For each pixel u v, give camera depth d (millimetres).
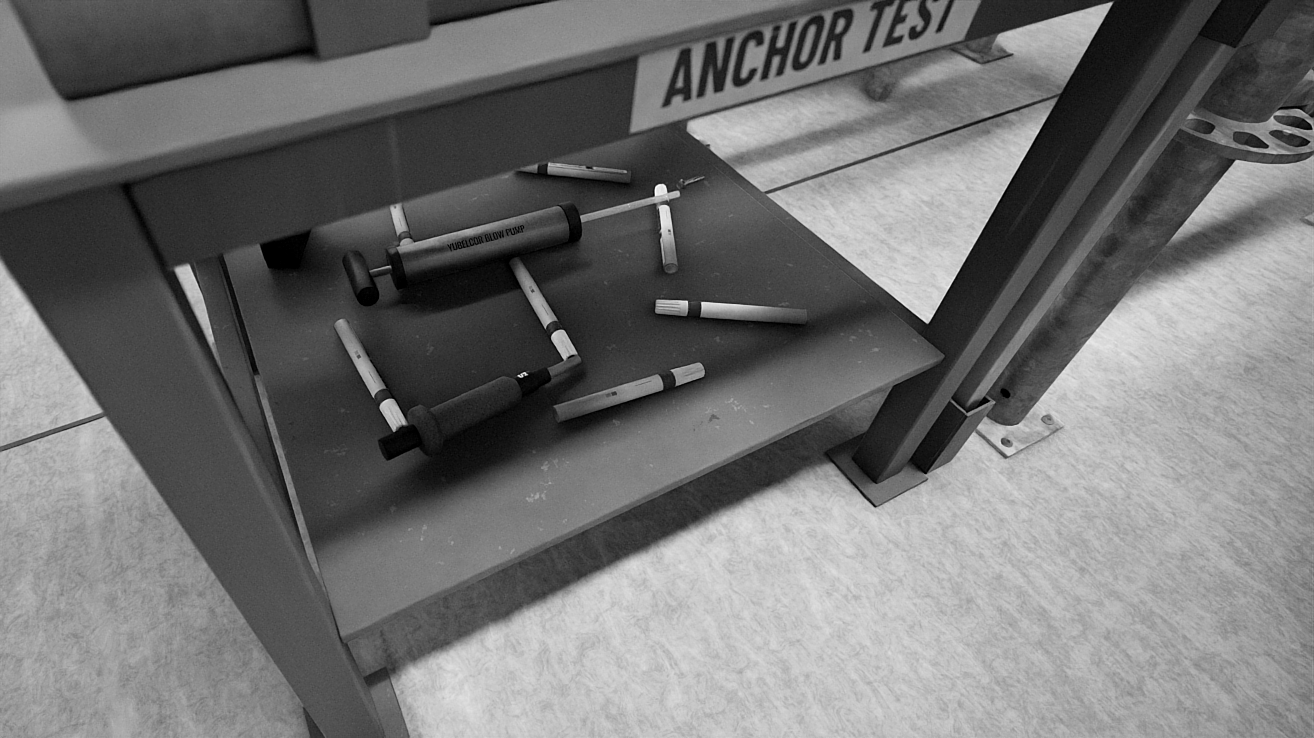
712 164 907
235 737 635
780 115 1380
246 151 215
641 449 592
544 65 241
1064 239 604
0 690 664
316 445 598
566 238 759
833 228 1134
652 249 772
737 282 735
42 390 915
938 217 1152
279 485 585
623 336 682
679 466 581
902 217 1153
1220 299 1015
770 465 828
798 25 306
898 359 660
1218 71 493
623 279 739
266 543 362
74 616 712
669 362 659
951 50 1569
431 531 542
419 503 559
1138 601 714
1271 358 937
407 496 563
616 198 838
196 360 269
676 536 767
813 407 622
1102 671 669
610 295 722
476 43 249
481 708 650
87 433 867
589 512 552
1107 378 916
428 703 653
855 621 702
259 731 638
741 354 665
